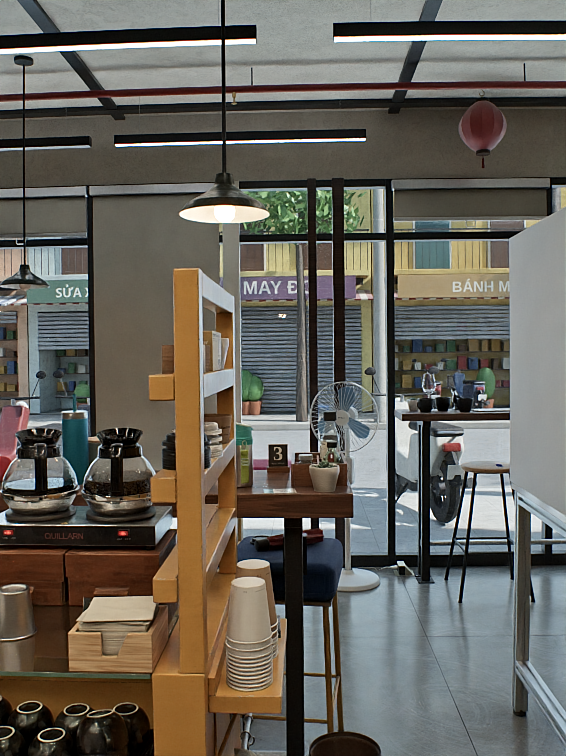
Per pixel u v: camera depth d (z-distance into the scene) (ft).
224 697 3.786
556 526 7.460
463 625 12.052
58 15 10.674
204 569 3.732
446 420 14.012
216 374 4.335
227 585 5.134
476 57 12.431
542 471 7.757
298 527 6.355
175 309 3.641
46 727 4.523
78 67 12.497
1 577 4.723
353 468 14.410
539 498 7.861
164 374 3.771
